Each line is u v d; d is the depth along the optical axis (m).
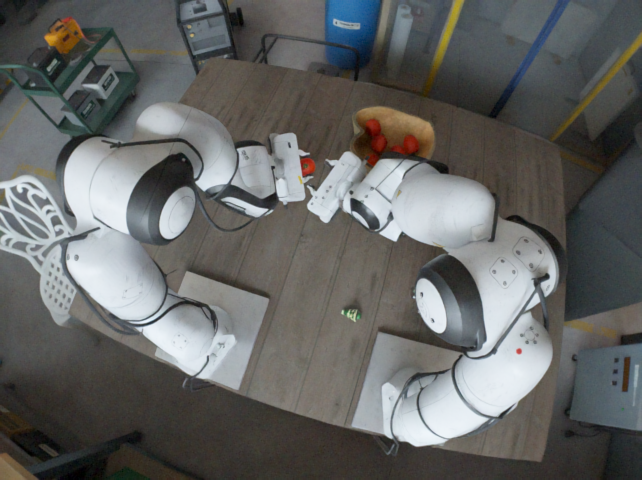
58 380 1.492
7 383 1.453
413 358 0.887
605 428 1.281
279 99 1.253
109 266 0.352
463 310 0.310
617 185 0.930
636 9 1.643
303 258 1.012
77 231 0.350
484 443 0.801
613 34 1.988
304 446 1.429
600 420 1.138
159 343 0.549
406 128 1.087
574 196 1.952
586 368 1.378
